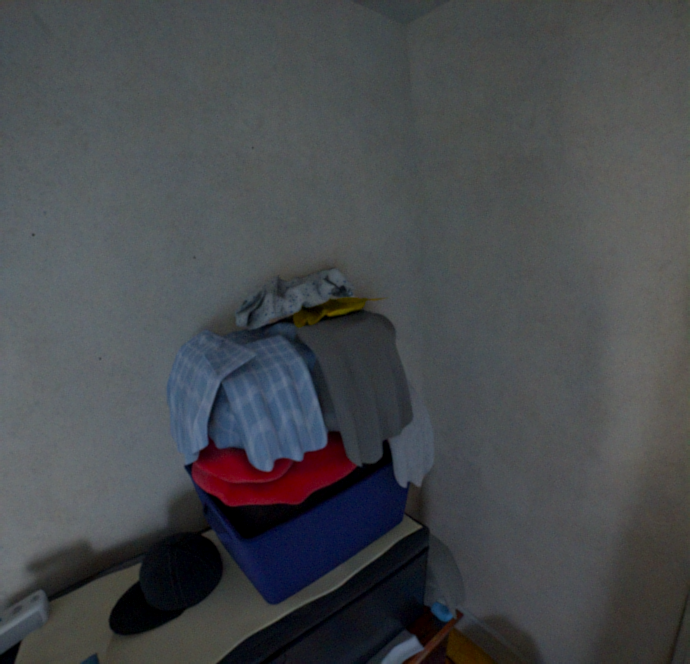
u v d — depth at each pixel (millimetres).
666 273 741
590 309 922
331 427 731
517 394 1162
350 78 1063
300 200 1034
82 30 614
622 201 790
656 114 685
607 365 904
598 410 941
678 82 647
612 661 987
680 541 794
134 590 661
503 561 1295
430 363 1450
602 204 834
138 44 680
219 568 720
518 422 1173
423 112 1220
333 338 702
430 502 1589
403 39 1172
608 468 930
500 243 1113
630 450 872
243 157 904
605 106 761
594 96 774
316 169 1049
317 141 1034
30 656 553
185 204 834
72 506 738
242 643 577
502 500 1268
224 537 654
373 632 811
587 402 967
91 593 657
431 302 1389
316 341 681
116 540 814
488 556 1356
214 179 868
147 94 717
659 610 859
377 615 805
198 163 834
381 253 1259
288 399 619
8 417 639
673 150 677
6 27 553
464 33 1002
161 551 673
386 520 840
